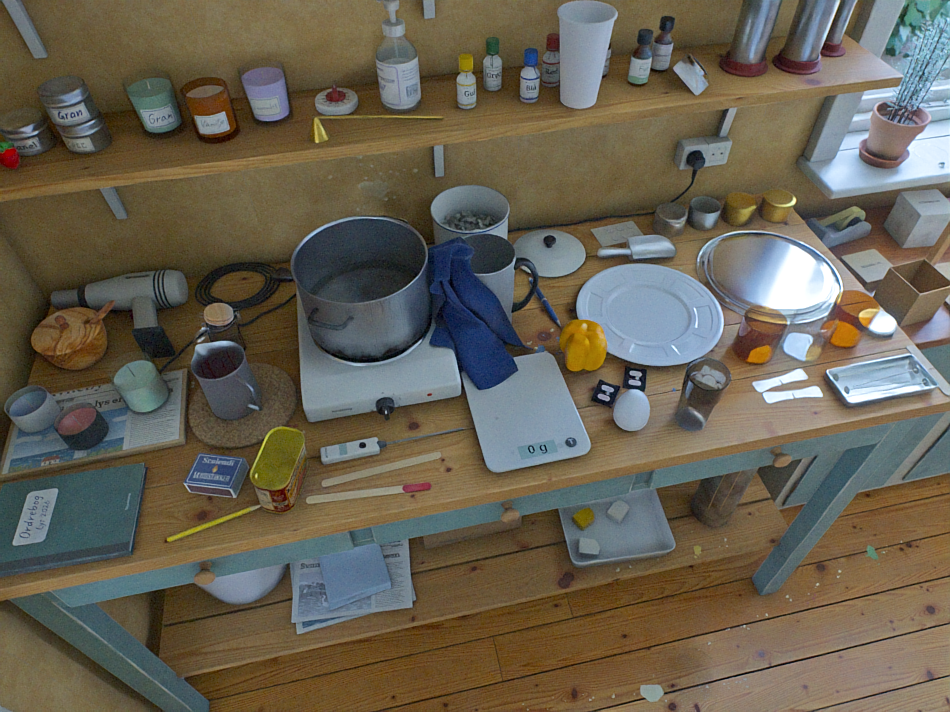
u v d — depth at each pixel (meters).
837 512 1.465
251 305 1.281
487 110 1.080
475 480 1.020
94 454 1.047
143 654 1.320
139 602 1.526
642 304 1.261
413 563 1.628
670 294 1.278
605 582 1.598
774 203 1.406
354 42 1.098
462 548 1.653
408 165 1.288
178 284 1.249
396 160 1.274
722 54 1.204
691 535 1.667
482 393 1.111
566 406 1.090
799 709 1.612
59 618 1.079
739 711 1.611
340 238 1.152
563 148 1.334
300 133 1.041
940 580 1.820
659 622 1.755
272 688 1.661
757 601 1.788
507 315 1.185
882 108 1.429
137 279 1.236
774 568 1.699
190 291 1.317
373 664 1.695
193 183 1.221
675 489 1.755
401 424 1.093
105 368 1.184
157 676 1.367
